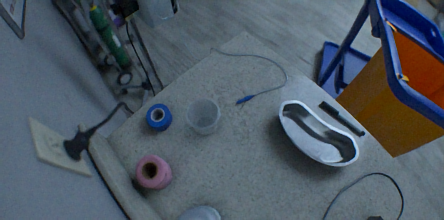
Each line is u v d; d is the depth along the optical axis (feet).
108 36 4.081
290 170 1.269
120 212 0.868
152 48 5.722
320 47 5.676
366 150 1.299
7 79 0.534
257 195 1.207
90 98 2.080
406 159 4.031
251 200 1.194
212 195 1.213
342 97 3.135
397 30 1.812
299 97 1.505
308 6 6.621
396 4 2.231
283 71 1.611
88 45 4.606
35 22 1.337
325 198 1.172
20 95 0.605
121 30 6.198
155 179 1.103
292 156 1.310
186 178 1.262
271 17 6.251
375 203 1.115
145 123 1.432
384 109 1.812
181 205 1.185
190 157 1.323
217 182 1.249
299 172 1.261
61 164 0.640
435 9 8.378
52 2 3.367
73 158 0.751
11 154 0.380
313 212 1.137
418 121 1.622
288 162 1.293
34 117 0.651
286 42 5.736
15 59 0.678
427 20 2.013
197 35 5.891
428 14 7.697
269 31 5.940
